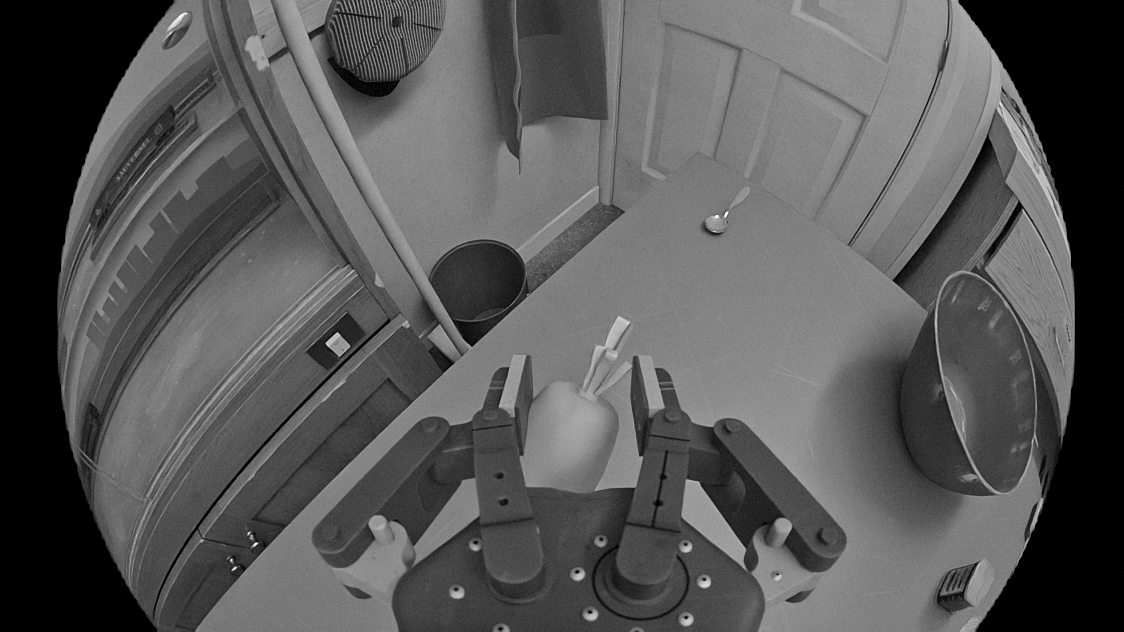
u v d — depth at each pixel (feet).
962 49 1.023
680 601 0.240
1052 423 1.628
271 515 1.630
